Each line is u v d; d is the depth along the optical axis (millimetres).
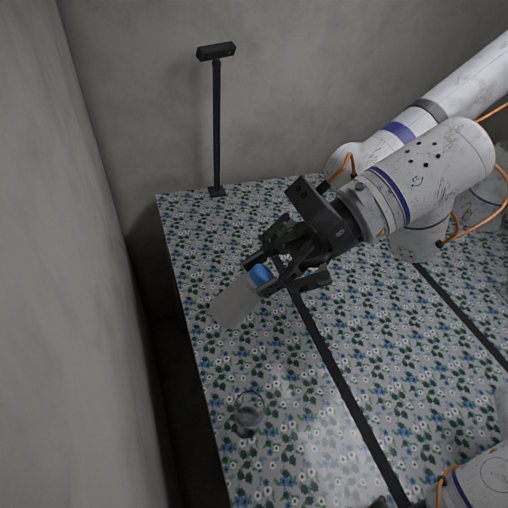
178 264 1016
